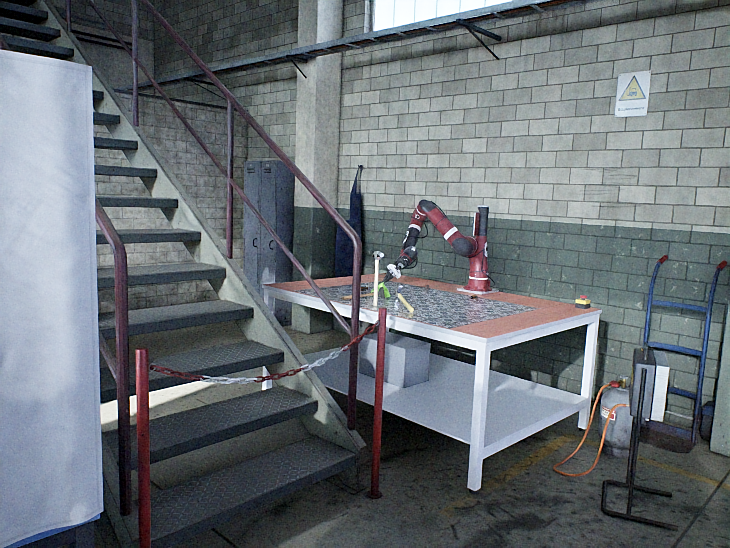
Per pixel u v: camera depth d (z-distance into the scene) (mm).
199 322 3133
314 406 3035
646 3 3941
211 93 7643
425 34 4750
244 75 7118
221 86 3490
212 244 3638
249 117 3323
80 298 1133
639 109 4017
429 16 5291
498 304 3716
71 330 1124
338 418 2966
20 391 1084
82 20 7838
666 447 3585
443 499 2869
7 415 1072
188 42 7936
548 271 4573
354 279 2826
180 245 6693
